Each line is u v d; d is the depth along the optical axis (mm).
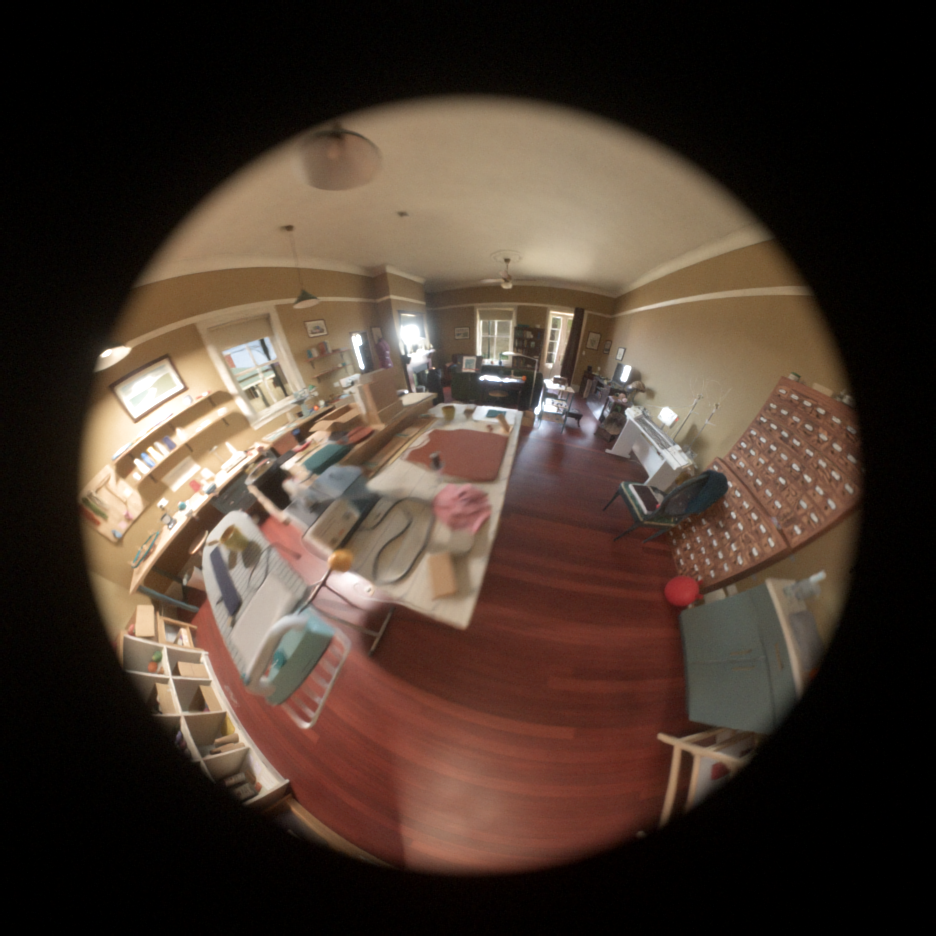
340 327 2118
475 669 753
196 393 641
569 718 482
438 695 638
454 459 881
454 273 2743
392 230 1016
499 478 782
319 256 1037
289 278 975
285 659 180
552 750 360
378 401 950
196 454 792
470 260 2132
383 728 458
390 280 2205
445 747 414
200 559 824
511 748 401
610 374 3323
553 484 1845
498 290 3438
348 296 1929
